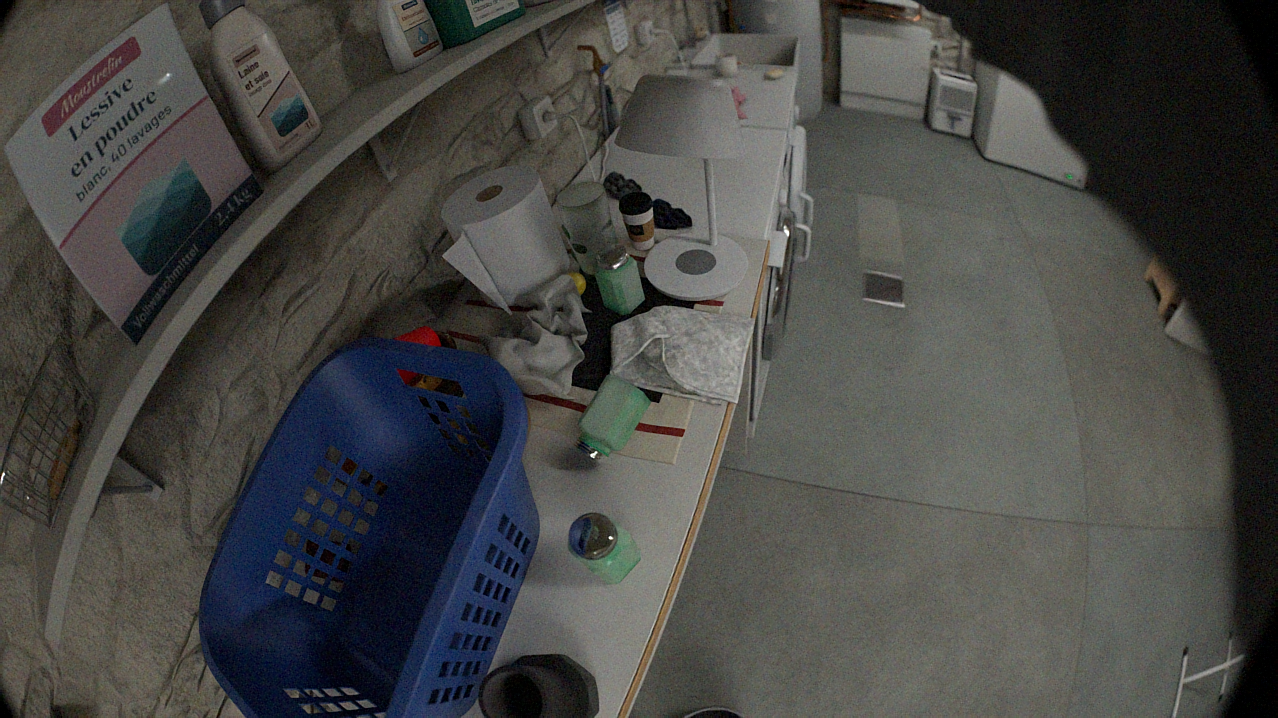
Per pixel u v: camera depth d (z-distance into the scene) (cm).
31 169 9.3
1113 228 175.4
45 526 14.2
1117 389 120.9
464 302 92.4
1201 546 56.3
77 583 20.9
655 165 121.0
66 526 13.5
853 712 93.4
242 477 52.5
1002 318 161.6
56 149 11.5
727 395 66.2
